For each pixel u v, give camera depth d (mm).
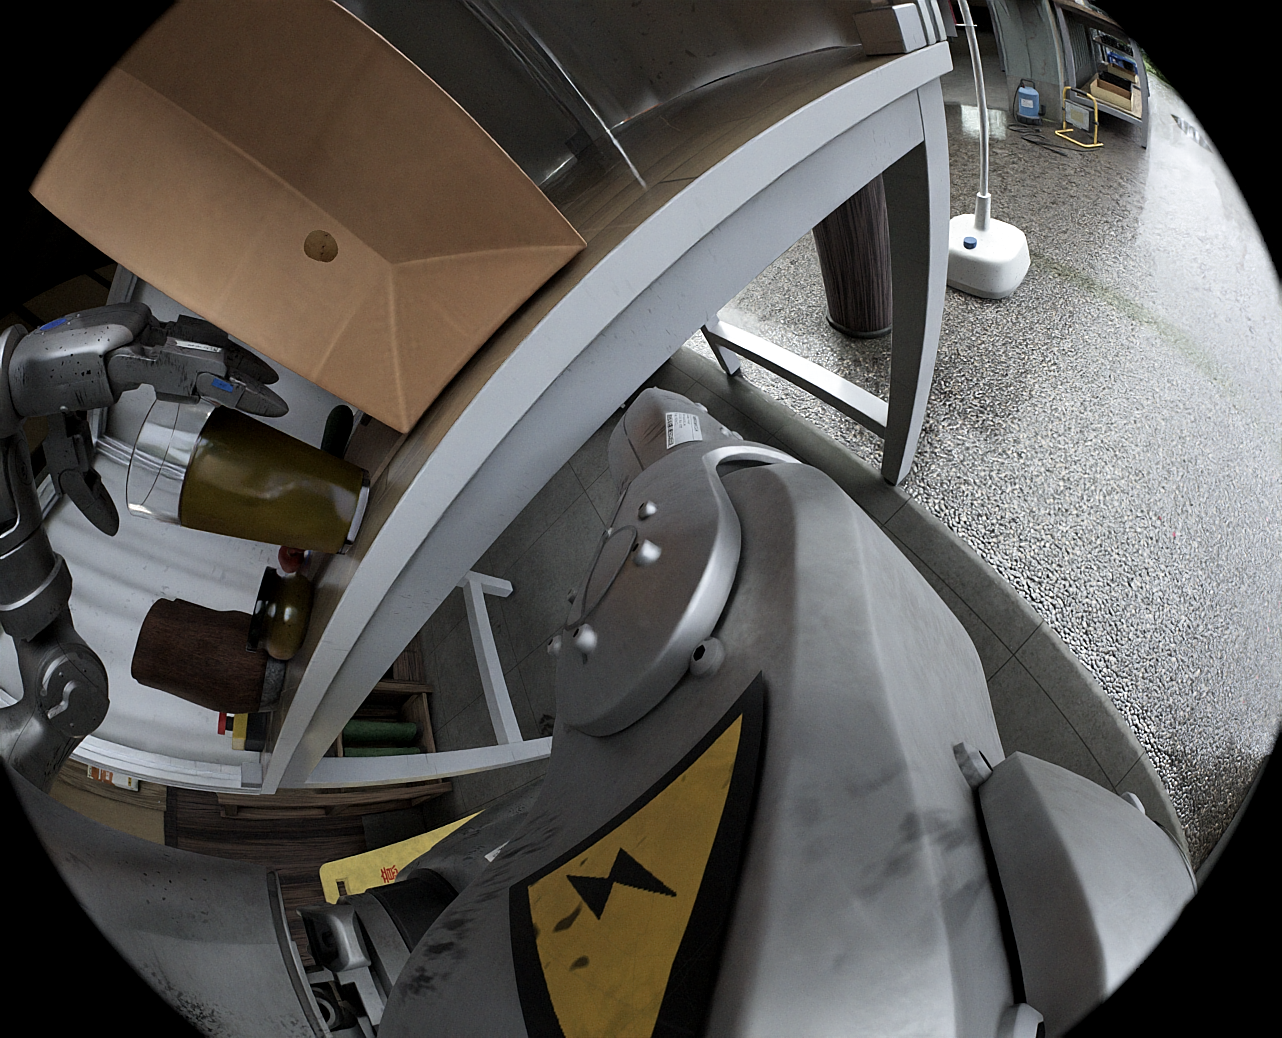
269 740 281
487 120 425
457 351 163
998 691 426
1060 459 467
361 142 77
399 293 137
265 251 92
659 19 206
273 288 105
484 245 131
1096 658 316
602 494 1234
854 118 116
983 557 531
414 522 177
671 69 279
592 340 160
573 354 160
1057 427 483
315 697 226
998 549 515
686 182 126
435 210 111
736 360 1045
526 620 1215
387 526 169
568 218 215
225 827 479
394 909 71
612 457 112
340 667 233
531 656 1133
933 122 131
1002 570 498
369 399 163
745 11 151
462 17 245
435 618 1611
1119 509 352
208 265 77
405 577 210
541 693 1046
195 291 78
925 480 655
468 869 93
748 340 823
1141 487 319
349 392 155
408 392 172
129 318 55
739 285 183
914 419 475
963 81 876
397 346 154
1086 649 336
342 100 59
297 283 110
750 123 126
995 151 692
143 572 323
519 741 792
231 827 498
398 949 54
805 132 118
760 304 1153
